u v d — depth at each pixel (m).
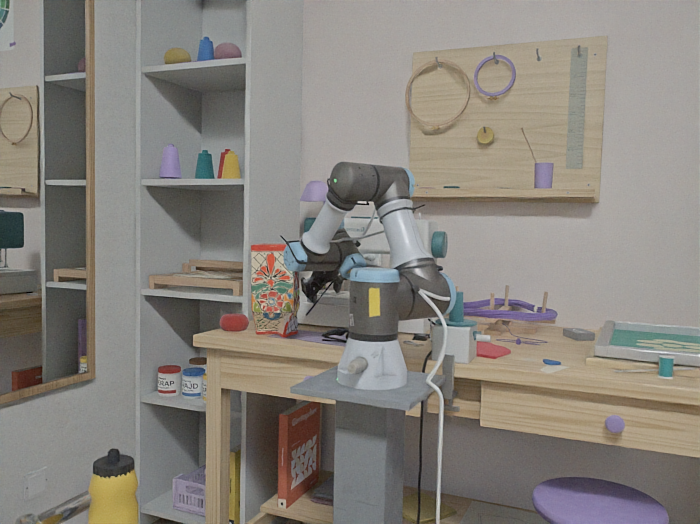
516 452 1.918
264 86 1.895
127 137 1.975
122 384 2.007
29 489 1.691
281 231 2.034
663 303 1.739
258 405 1.953
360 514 1.127
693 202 1.698
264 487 2.012
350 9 2.053
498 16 1.872
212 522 1.614
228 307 2.272
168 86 2.101
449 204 1.959
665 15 1.701
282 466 1.842
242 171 2.219
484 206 1.917
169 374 2.049
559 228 1.836
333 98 2.093
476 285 1.939
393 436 1.132
